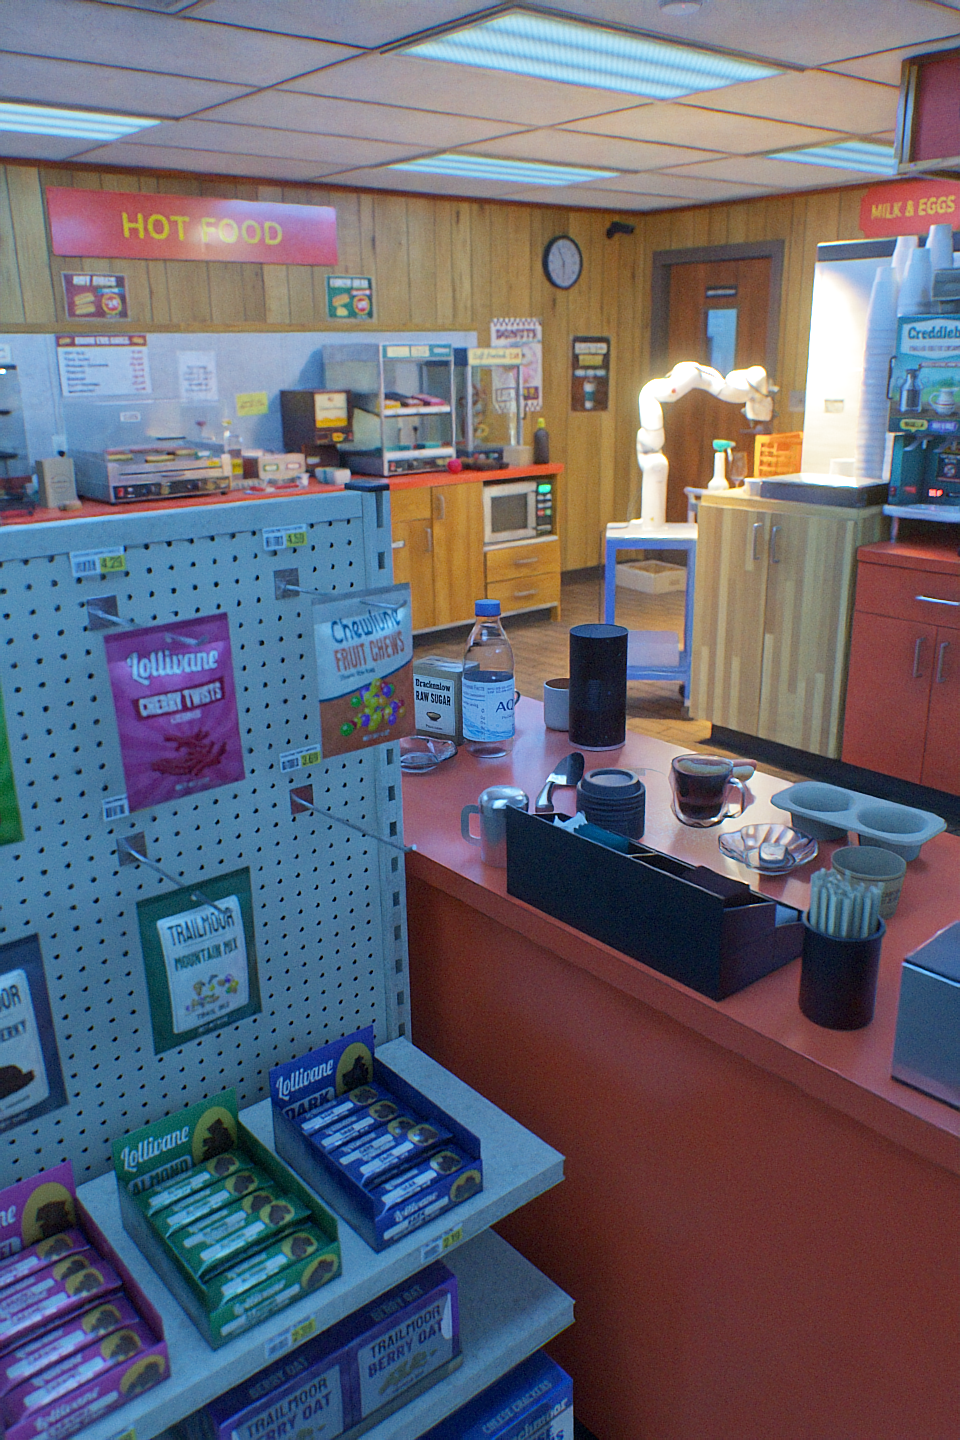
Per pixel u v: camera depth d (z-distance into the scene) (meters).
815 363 4.498
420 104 3.996
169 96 3.810
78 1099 1.308
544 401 7.166
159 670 1.072
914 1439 1.136
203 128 4.366
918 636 3.744
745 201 6.711
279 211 5.737
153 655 1.072
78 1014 1.283
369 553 1.381
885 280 3.910
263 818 1.382
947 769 3.764
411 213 6.248
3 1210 1.151
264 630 1.324
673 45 3.204
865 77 3.704
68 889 1.241
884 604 3.815
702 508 4.321
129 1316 1.090
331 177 5.679
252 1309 1.114
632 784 1.586
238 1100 1.456
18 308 5.080
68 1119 1.306
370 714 1.227
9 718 1.158
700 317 7.241
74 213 5.120
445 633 6.213
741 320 7.011
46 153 4.857
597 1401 1.556
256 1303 1.115
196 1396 1.072
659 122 4.399
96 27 2.986
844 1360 1.187
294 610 1.343
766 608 4.190
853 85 3.818
